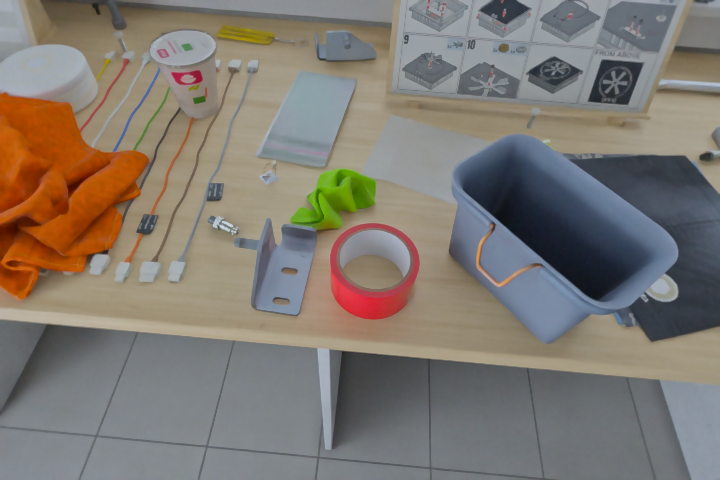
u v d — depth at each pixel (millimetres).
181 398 1302
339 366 1275
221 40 863
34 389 1302
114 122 715
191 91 674
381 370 1374
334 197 602
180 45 662
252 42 863
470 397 1336
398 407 1311
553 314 469
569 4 680
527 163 527
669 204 646
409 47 725
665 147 730
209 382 1333
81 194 549
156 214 610
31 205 520
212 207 620
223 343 1405
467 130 736
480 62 730
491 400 1333
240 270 563
